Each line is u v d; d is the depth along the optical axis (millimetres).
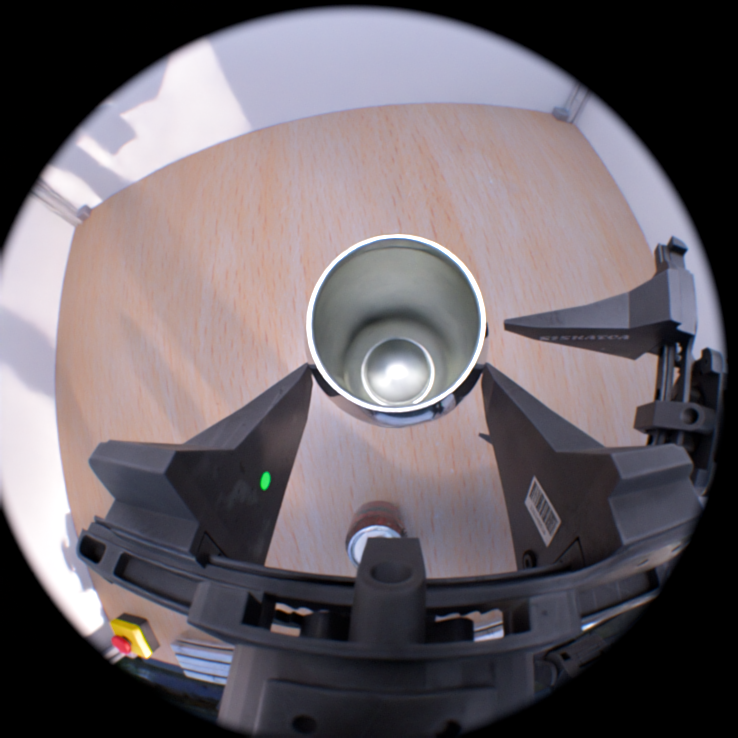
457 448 395
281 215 456
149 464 54
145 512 64
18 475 317
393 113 474
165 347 443
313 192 457
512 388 99
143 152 438
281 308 435
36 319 413
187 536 60
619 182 414
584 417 384
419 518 387
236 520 79
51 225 429
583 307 109
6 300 325
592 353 394
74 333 469
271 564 392
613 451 51
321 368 100
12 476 302
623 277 402
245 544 83
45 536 335
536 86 386
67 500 427
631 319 94
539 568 55
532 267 416
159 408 432
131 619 372
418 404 95
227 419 91
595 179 429
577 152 440
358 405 106
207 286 450
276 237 451
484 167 444
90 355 458
